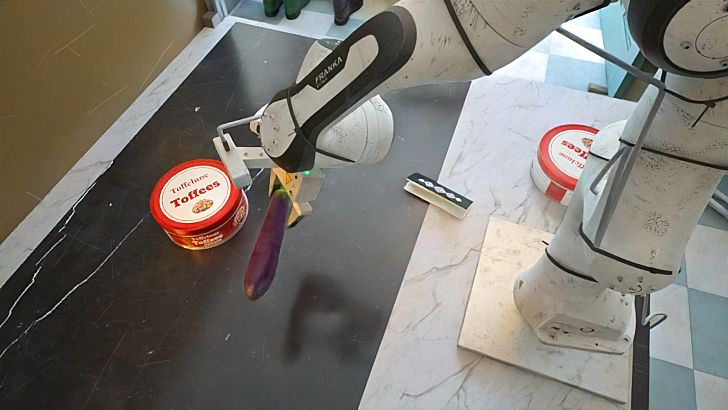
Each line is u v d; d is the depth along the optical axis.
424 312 0.867
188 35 1.356
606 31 2.402
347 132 0.541
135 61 1.189
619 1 2.277
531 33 0.380
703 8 0.278
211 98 1.225
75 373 0.812
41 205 1.030
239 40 1.371
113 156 1.112
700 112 0.403
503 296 0.867
